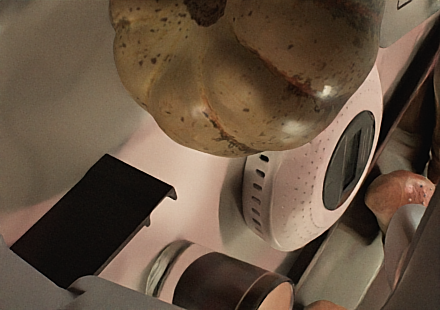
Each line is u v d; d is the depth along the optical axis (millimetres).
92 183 265
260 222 384
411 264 87
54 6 224
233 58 202
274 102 204
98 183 264
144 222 250
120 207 255
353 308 676
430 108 641
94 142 266
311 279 534
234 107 205
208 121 214
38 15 220
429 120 654
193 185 340
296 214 383
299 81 205
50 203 258
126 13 222
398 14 428
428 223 94
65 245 246
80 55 242
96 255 241
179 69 215
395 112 528
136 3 220
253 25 198
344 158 397
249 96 202
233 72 202
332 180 394
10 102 224
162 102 217
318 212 398
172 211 333
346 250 583
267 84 201
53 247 246
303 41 196
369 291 699
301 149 364
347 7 202
